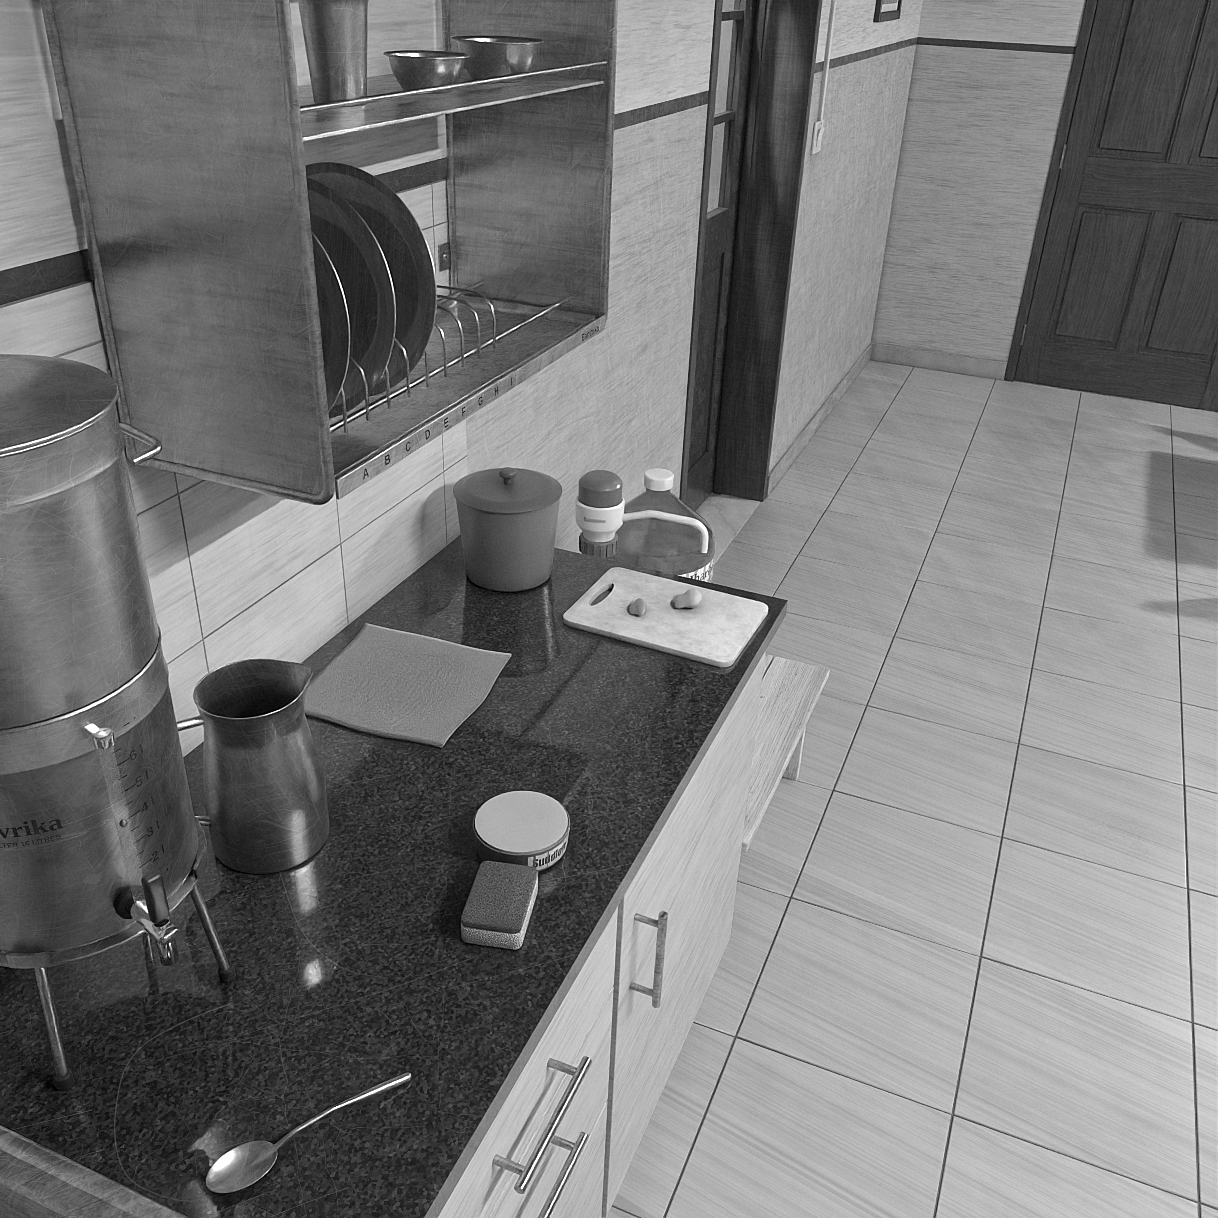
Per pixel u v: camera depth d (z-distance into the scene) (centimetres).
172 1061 105.3
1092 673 330.6
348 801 138.1
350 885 125.8
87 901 95.0
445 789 140.7
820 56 361.5
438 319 171.8
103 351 117.6
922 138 529.0
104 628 87.0
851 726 303.3
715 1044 212.9
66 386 83.6
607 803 139.5
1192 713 314.4
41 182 107.2
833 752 293.0
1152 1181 191.9
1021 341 551.3
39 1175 95.0
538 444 226.3
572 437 241.8
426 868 128.6
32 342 109.3
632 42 225.0
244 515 144.8
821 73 367.4
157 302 112.5
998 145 518.0
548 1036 123.1
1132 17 477.1
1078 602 367.5
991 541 404.4
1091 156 505.6
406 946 118.4
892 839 264.7
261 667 127.1
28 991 111.7
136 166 106.0
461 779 142.5
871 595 366.7
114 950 116.6
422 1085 104.0
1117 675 330.1
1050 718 309.9
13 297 107.1
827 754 292.2
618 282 246.3
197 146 102.4
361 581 174.5
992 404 531.9
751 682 185.1
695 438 395.6
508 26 157.3
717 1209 184.9
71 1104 101.1
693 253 288.8
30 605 81.6
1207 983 230.2
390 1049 107.3
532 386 217.7
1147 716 312.4
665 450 303.8
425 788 140.8
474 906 119.3
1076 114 500.5
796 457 463.9
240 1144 98.3
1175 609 365.8
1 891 92.2
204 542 138.8
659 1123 198.1
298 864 127.9
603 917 124.0
